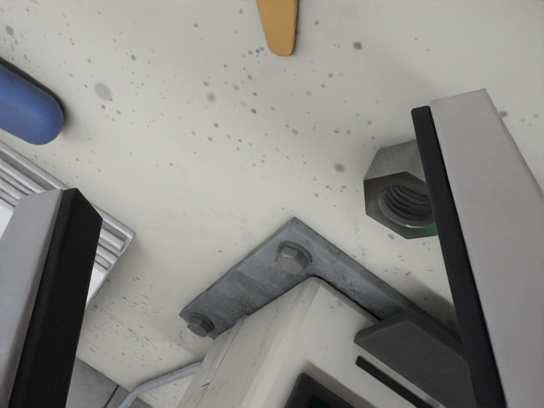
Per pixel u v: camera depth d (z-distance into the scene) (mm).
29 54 278
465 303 52
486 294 50
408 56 195
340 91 217
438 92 200
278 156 255
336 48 205
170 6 222
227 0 210
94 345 529
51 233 73
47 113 282
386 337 267
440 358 260
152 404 579
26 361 62
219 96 245
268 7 200
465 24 179
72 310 70
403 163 211
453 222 57
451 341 255
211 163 278
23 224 75
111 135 296
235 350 319
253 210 290
